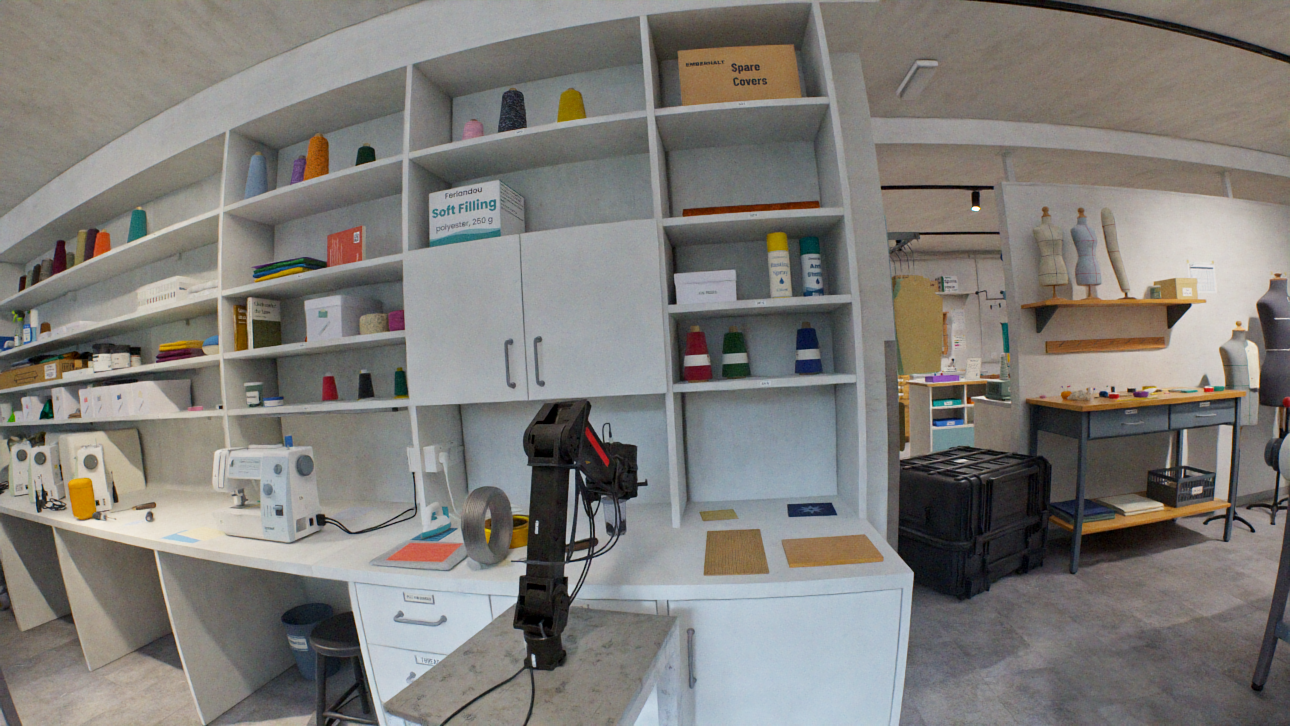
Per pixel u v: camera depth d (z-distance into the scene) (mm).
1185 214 2459
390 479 1969
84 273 2024
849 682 1066
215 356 1756
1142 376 2584
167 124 1772
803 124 1541
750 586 1083
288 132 1861
